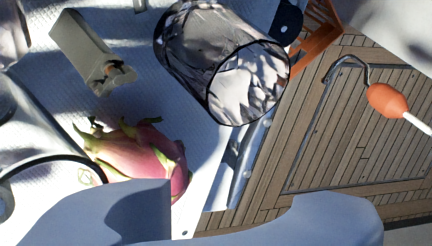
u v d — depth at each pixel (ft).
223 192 2.691
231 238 0.513
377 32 5.636
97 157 1.850
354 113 7.414
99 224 0.540
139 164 1.831
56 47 1.753
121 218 0.614
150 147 1.853
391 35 5.519
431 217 9.695
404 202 9.141
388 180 8.596
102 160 1.846
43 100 1.823
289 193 7.611
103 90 1.509
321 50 5.307
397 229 9.123
